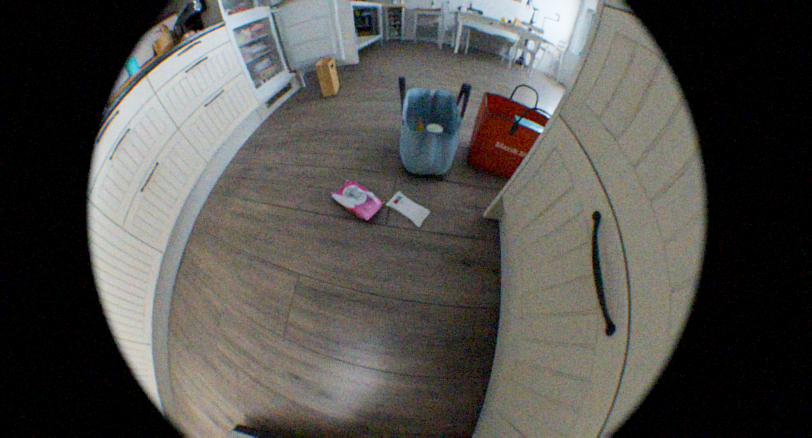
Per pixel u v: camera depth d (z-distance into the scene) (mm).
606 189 135
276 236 615
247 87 764
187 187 538
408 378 387
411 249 592
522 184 388
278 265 559
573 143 202
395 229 628
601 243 138
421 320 480
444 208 667
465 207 668
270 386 327
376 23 2375
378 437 263
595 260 122
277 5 556
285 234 620
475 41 2420
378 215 656
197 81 380
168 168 386
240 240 602
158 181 333
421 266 563
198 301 436
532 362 192
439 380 379
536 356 191
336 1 669
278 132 971
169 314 341
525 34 1340
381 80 1297
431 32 2474
